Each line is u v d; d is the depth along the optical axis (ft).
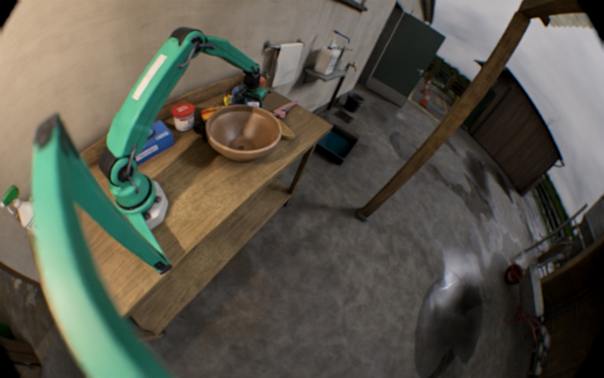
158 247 1.351
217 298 3.791
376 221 6.312
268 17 2.846
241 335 3.460
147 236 1.364
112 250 1.381
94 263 0.227
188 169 2.192
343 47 6.240
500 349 3.956
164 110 2.421
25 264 0.830
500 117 14.554
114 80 1.519
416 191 7.945
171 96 2.491
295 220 5.524
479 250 7.112
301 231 5.376
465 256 6.592
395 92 12.919
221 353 3.091
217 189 2.160
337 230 5.706
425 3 11.141
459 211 8.268
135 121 1.062
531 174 14.256
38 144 0.201
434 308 4.874
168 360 2.591
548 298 5.031
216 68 2.867
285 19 3.197
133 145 1.135
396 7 8.719
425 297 5.058
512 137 14.491
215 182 2.203
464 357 3.812
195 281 3.324
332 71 5.711
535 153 12.818
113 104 1.703
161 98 1.173
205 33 2.182
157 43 1.701
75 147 0.369
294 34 3.781
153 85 1.053
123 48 1.352
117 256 1.375
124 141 1.049
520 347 3.912
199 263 3.554
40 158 0.197
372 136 9.413
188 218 1.864
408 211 7.052
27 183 0.843
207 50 1.290
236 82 3.357
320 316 4.151
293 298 4.269
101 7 0.746
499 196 11.936
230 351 3.176
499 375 3.046
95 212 0.527
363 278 5.012
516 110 12.638
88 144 1.631
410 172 4.350
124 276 1.307
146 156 2.026
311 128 3.317
